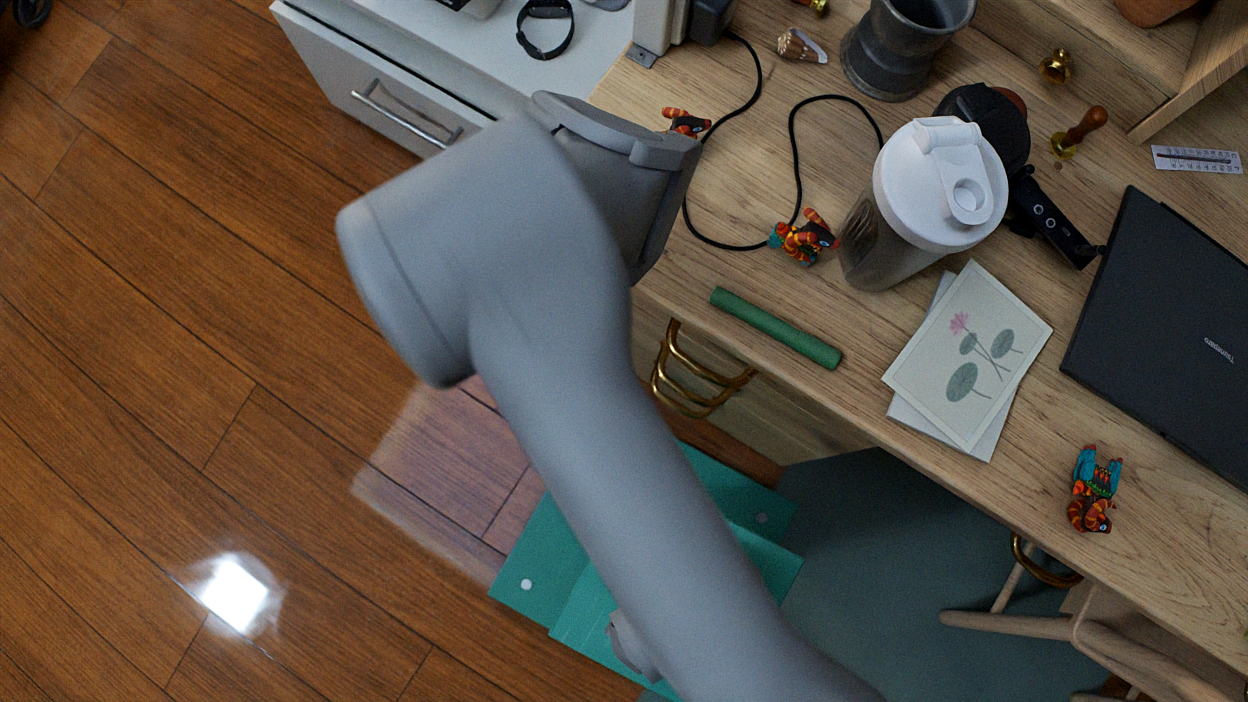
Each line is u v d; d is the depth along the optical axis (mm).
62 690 1354
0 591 1387
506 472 1457
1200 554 706
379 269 226
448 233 228
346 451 1459
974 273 746
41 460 1442
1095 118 702
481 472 1456
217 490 1441
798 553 1431
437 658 1393
